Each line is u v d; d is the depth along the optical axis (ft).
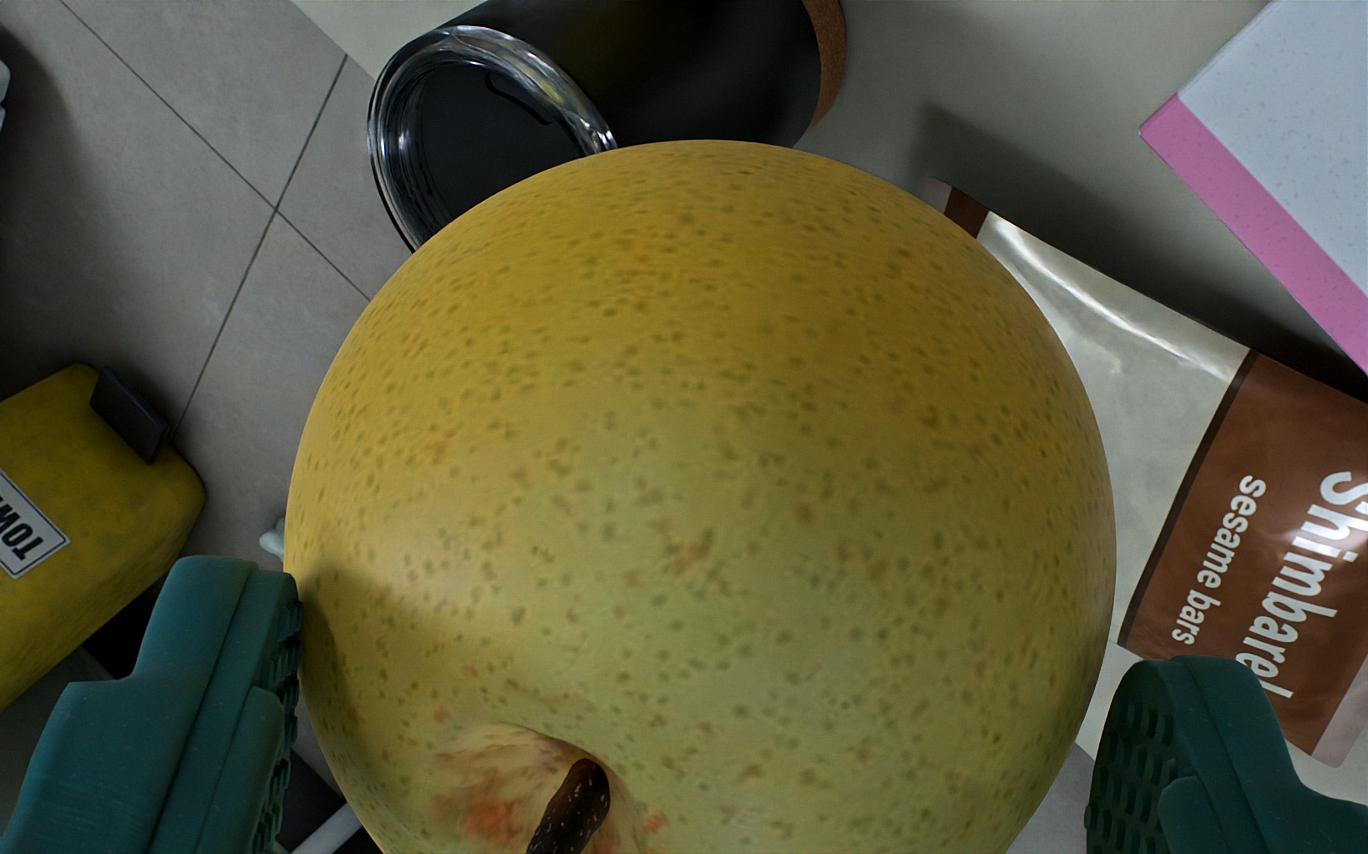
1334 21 1.297
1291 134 1.354
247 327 6.664
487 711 0.560
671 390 0.554
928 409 0.569
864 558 0.546
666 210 0.597
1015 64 1.752
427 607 0.558
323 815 7.761
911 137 1.851
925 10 1.775
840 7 1.823
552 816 0.565
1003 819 0.596
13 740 7.369
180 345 6.928
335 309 6.362
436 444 0.570
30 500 6.835
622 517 0.541
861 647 0.543
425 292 0.612
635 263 0.581
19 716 7.432
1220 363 1.685
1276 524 1.696
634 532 0.540
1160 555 1.768
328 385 0.635
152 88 6.323
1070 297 1.730
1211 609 1.773
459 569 0.553
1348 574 1.703
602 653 0.537
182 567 0.570
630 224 0.594
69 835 0.452
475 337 0.582
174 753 0.484
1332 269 1.388
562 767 0.590
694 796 0.543
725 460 0.545
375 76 2.197
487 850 0.583
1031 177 1.802
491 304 0.587
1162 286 1.782
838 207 0.609
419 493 0.567
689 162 0.624
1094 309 1.722
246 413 6.910
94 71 6.445
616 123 1.547
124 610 7.863
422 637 0.560
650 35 1.607
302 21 5.796
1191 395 1.691
